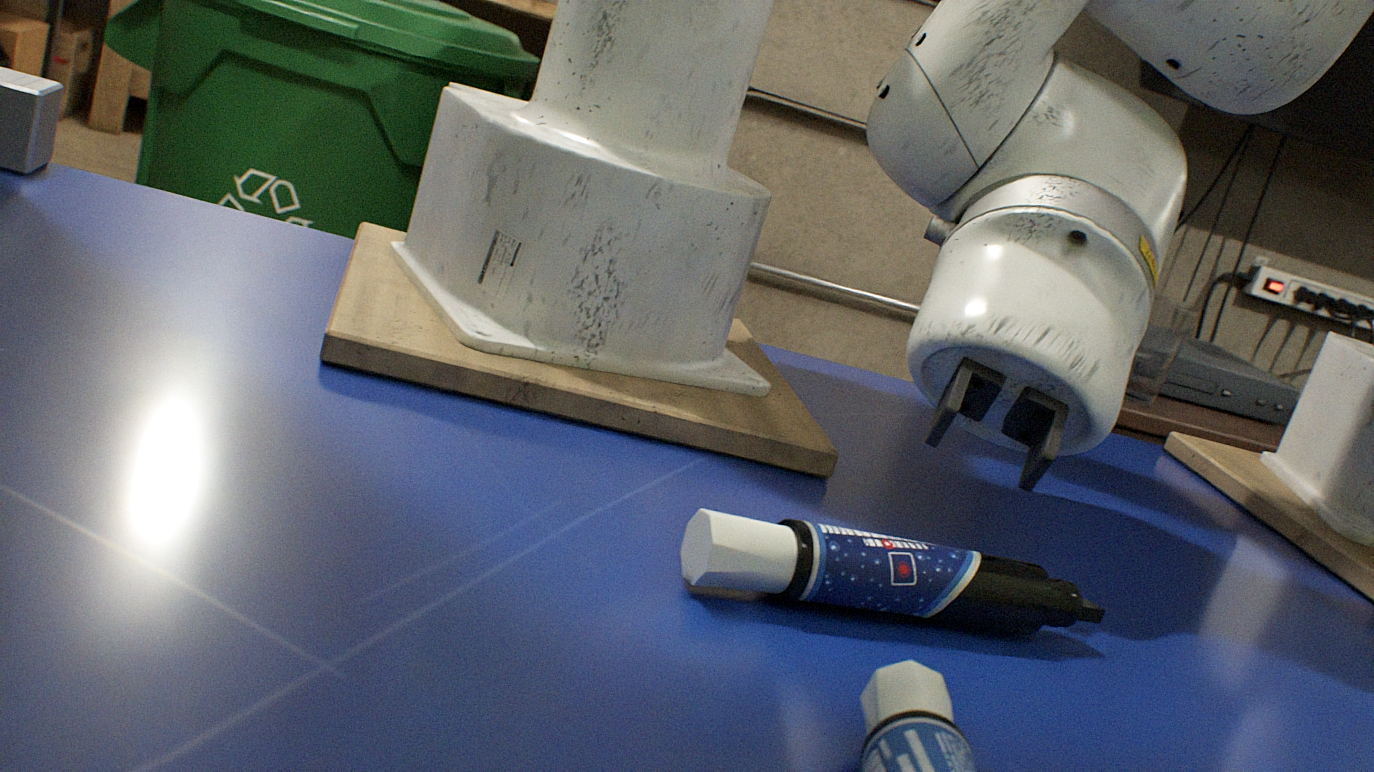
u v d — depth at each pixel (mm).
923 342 452
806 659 352
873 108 518
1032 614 401
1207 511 639
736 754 295
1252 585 543
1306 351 2376
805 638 364
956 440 623
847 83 1690
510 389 471
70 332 415
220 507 334
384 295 517
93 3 4630
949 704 309
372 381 457
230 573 304
